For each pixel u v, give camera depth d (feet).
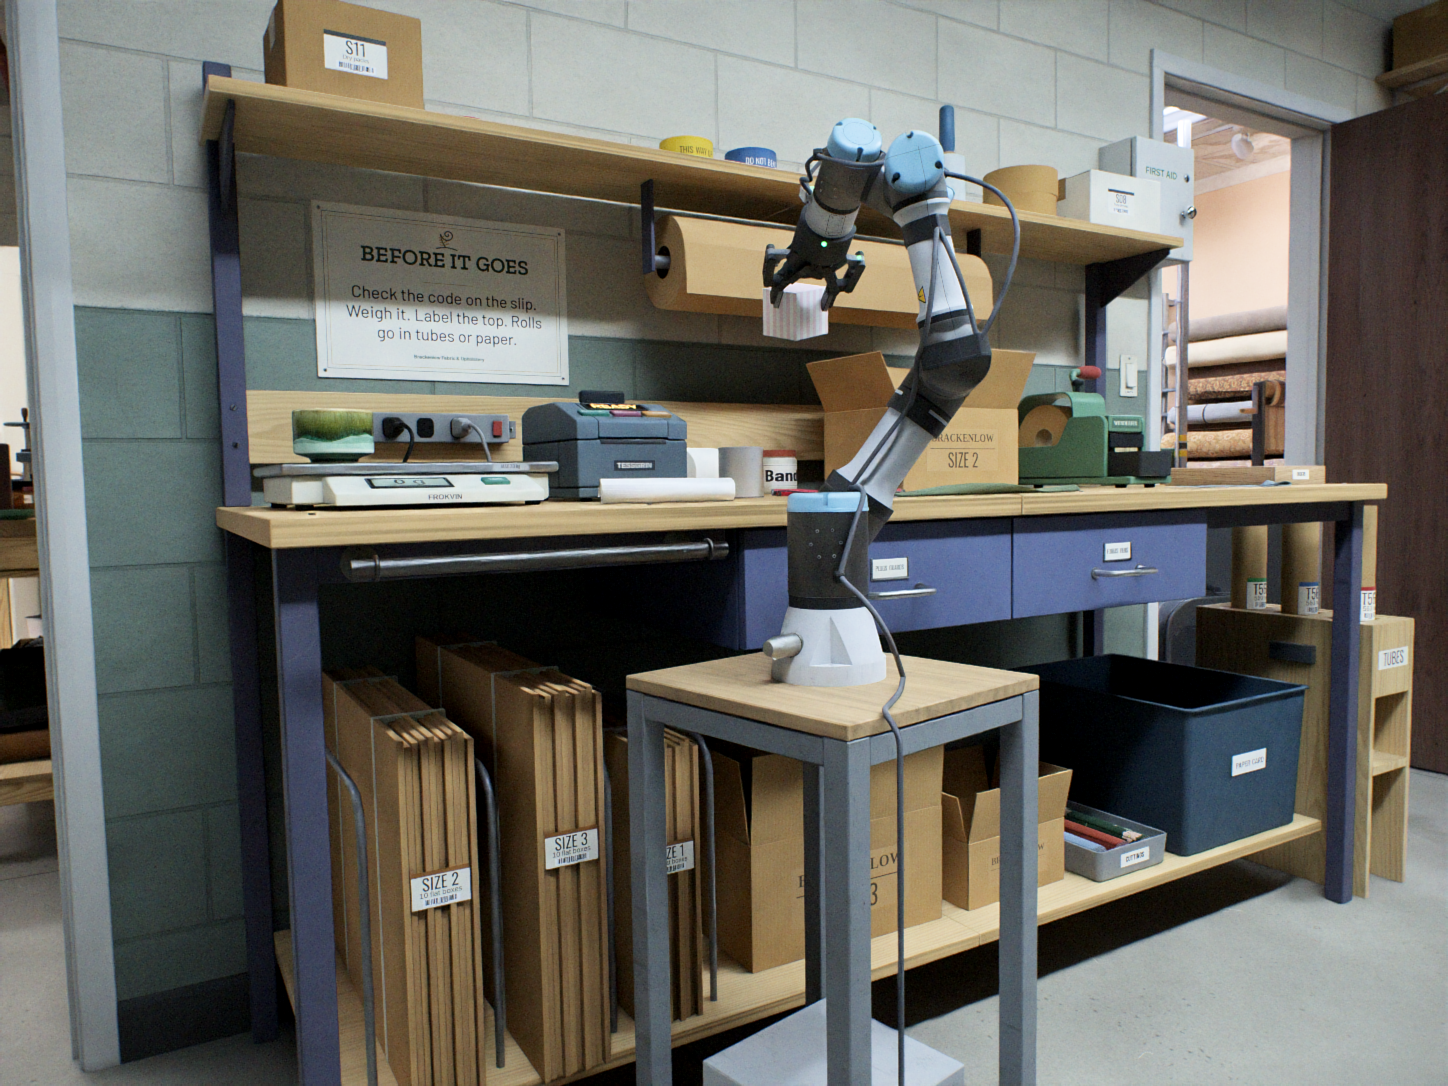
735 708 3.360
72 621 5.155
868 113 7.586
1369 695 7.082
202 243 5.404
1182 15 9.349
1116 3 8.892
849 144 3.858
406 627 6.055
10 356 14.981
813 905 4.481
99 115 5.137
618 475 5.124
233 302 5.296
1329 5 10.532
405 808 3.904
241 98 4.660
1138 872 6.310
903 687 3.415
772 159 6.287
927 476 6.185
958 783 6.574
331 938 3.631
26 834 9.004
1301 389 11.187
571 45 6.386
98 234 5.163
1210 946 6.508
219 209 5.239
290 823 3.545
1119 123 8.989
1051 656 8.895
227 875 5.626
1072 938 6.660
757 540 4.384
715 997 4.842
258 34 5.486
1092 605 5.497
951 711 3.333
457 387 6.136
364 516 3.492
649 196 6.034
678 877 4.611
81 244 5.128
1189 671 7.843
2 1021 5.817
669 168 5.833
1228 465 22.769
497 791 4.544
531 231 6.305
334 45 4.898
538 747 4.097
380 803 4.204
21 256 5.121
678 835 4.599
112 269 5.202
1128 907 7.120
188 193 5.358
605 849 4.520
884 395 6.125
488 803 4.239
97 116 5.133
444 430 5.843
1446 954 6.330
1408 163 10.012
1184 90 9.639
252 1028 5.553
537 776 4.101
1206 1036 5.466
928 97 7.870
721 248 6.044
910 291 6.785
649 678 3.749
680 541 4.227
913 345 7.921
